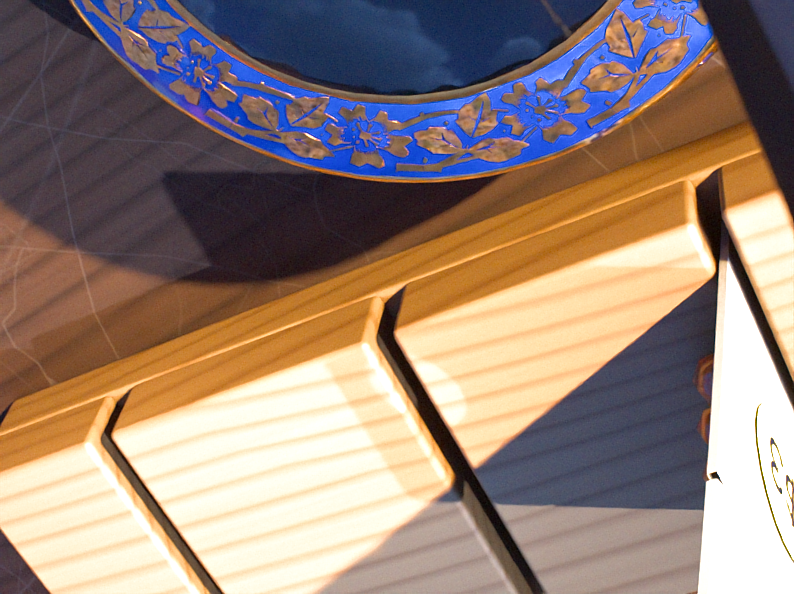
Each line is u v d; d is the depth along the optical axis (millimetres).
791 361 206
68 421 240
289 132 186
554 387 213
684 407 212
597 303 205
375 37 171
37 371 255
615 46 173
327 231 233
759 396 196
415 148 185
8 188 237
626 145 219
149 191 234
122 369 247
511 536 229
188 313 245
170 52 182
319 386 219
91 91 226
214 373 229
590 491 222
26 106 229
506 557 236
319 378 218
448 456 228
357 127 183
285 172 229
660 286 203
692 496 220
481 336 211
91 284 244
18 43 223
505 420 217
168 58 183
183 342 244
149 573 243
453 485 226
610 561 229
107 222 238
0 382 257
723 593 156
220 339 238
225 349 234
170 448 228
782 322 203
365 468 225
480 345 211
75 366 253
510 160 186
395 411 219
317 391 219
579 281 204
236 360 229
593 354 210
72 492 236
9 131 231
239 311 243
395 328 213
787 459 199
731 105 214
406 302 218
